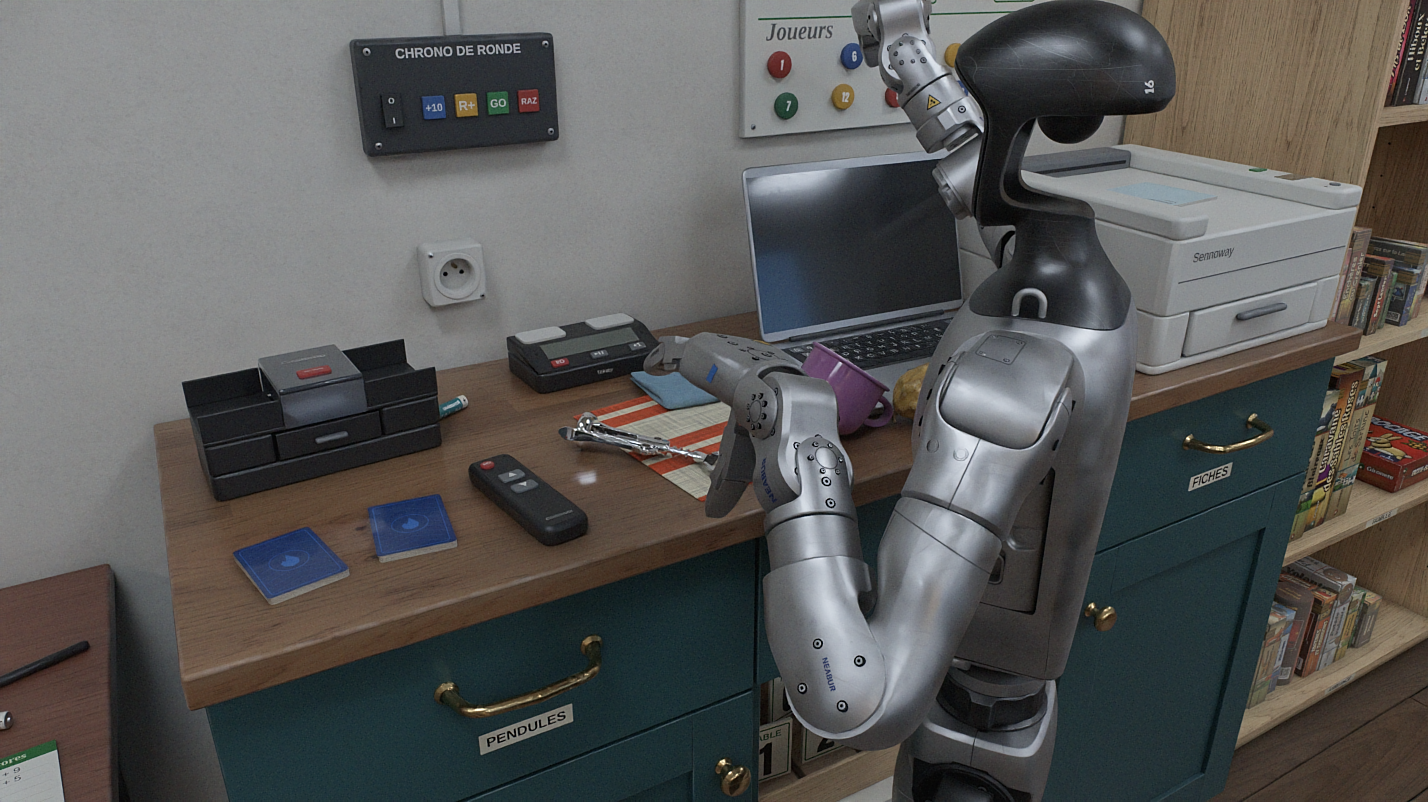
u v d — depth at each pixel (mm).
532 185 1186
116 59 941
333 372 931
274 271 1075
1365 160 1334
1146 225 1121
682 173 1280
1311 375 1318
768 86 1284
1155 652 1374
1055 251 670
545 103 1130
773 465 635
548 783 891
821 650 562
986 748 794
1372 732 1869
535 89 1117
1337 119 1350
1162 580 1318
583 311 1276
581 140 1198
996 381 587
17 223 945
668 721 943
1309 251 1228
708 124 1275
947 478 570
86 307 997
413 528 837
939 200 1323
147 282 1017
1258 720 1791
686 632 912
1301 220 1195
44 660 909
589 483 924
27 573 1052
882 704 545
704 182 1301
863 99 1364
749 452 734
